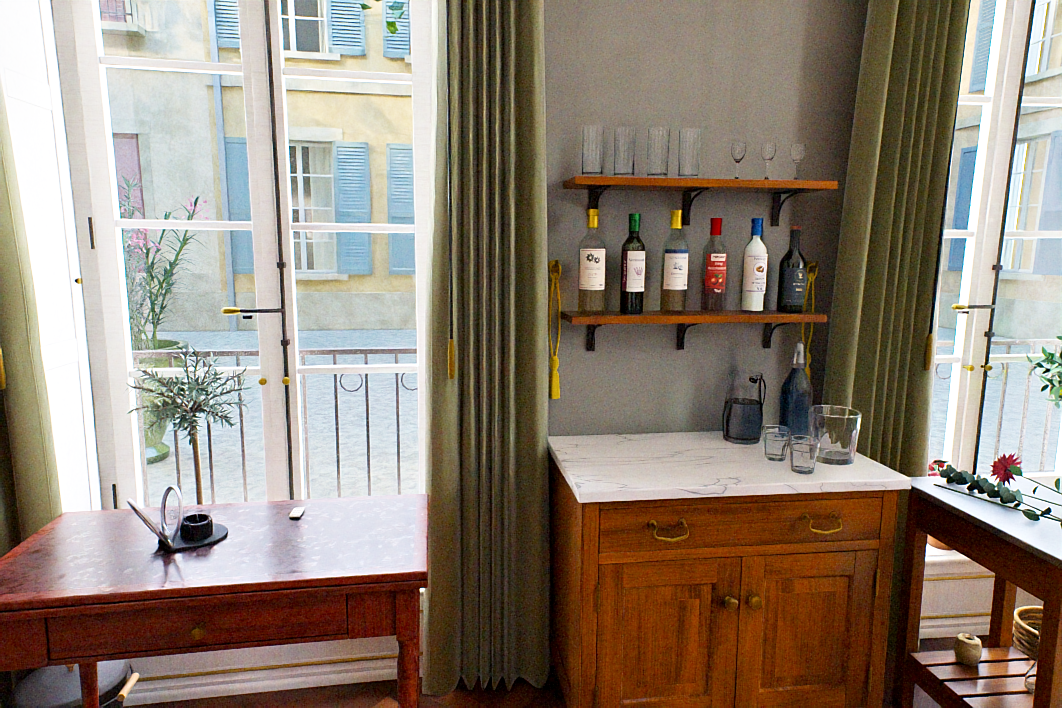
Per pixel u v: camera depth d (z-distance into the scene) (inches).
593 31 79.25
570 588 74.29
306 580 51.73
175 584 50.97
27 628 50.21
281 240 87.46
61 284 78.55
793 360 81.19
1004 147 100.74
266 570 53.04
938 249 82.57
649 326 85.75
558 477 79.15
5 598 49.22
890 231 81.22
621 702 71.06
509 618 82.11
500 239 76.60
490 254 77.66
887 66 77.82
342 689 84.96
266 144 85.87
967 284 104.42
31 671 77.60
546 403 80.31
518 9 73.48
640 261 79.46
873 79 79.01
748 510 69.69
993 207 101.97
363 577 52.34
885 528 72.35
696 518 68.97
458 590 82.61
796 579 72.10
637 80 80.84
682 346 86.51
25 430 71.50
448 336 76.07
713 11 80.94
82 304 87.44
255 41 83.95
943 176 81.32
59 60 83.30
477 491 81.67
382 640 86.73
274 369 90.21
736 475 70.91
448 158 72.46
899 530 89.68
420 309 92.33
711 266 81.03
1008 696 73.69
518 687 85.44
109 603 49.92
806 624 72.79
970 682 75.78
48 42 76.91
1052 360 99.70
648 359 86.40
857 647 74.08
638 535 68.31
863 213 80.79
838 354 84.37
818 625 73.02
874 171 79.68
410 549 56.69
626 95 80.92
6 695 76.39
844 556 72.16
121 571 52.97
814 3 82.57
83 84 82.46
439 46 71.80
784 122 84.27
